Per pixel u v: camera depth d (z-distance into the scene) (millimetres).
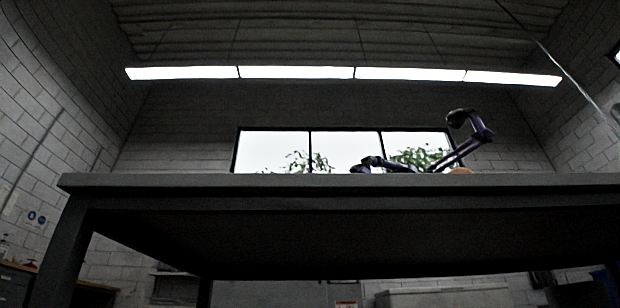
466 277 3362
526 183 596
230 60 4892
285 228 833
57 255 502
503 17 4110
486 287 2677
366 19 4212
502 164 4393
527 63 4858
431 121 4903
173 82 5336
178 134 4599
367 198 599
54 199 3063
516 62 4915
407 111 5034
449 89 5433
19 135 2593
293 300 2322
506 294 2637
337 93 5271
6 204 2435
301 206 585
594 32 3434
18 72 2509
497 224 840
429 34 4084
